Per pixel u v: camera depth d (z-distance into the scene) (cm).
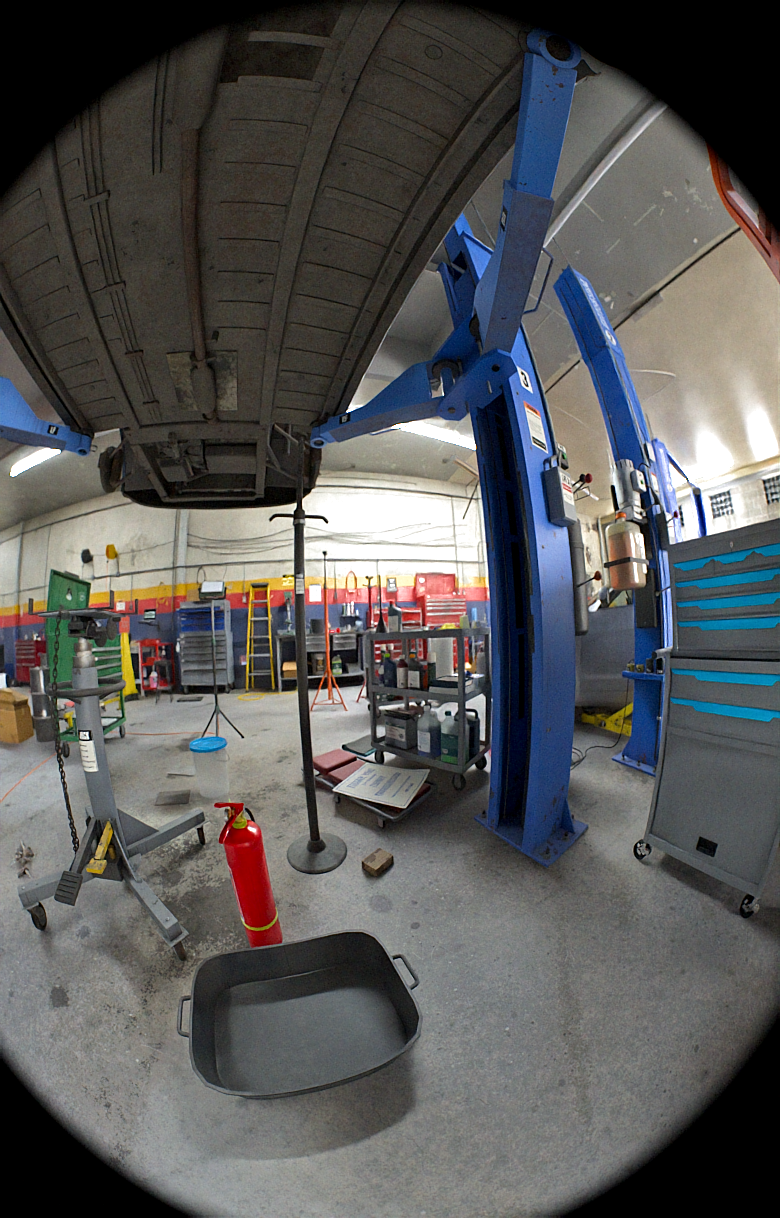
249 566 580.9
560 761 109.0
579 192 72.8
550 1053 25.5
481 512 709.9
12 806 66.2
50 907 37.5
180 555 534.0
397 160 33.1
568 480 105.1
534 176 24.5
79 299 35.3
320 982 57.4
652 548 131.7
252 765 217.0
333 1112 20.8
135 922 57.5
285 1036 38.8
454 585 680.9
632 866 71.2
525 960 55.9
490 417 137.6
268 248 57.4
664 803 67.1
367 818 150.5
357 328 95.1
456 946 68.2
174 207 30.0
